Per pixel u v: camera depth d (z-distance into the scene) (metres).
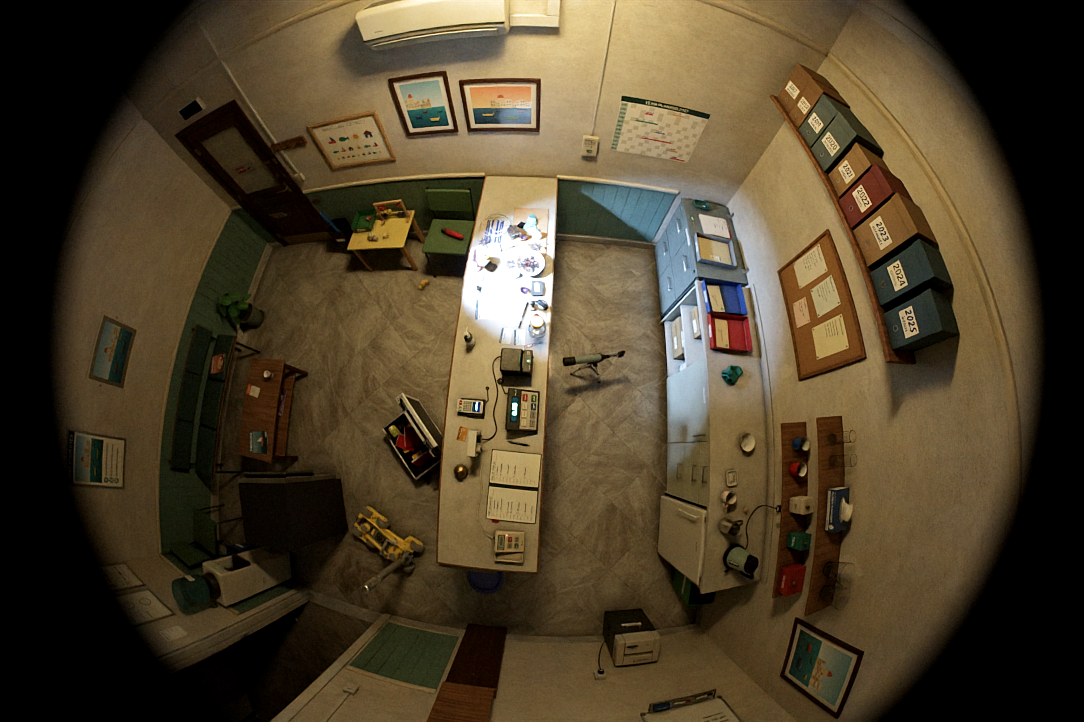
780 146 1.656
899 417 0.874
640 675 1.558
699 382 2.174
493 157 2.272
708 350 2.078
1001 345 0.360
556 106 1.799
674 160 2.148
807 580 1.185
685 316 2.587
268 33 0.869
